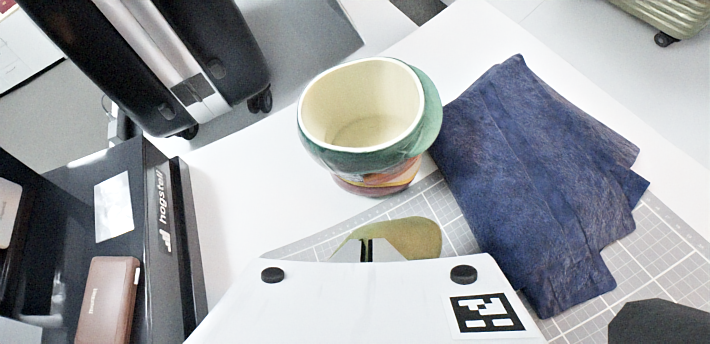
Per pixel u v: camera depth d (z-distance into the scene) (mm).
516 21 813
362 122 370
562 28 642
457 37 365
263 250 342
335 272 56
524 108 216
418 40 412
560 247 114
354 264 56
